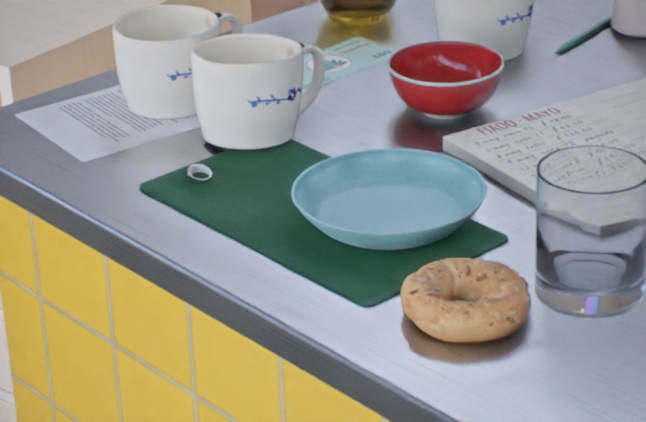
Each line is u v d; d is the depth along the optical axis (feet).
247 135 4.757
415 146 4.814
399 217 4.388
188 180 4.639
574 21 5.616
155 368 4.691
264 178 4.650
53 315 5.044
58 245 4.885
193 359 4.525
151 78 4.956
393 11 5.759
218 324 4.377
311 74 5.300
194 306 4.244
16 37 6.386
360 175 4.572
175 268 4.256
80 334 4.956
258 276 4.186
